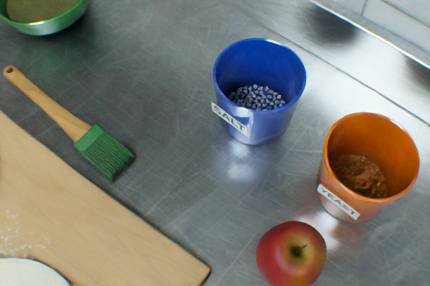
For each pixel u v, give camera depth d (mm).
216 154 493
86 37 573
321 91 530
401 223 453
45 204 448
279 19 548
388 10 456
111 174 471
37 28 530
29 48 567
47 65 553
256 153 493
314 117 513
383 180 467
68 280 411
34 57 560
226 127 490
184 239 449
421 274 427
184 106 522
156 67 548
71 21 549
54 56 560
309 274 382
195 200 468
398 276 427
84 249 426
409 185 391
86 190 455
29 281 404
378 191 463
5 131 488
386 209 460
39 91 524
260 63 499
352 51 507
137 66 549
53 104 514
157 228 455
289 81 491
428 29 438
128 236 432
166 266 418
